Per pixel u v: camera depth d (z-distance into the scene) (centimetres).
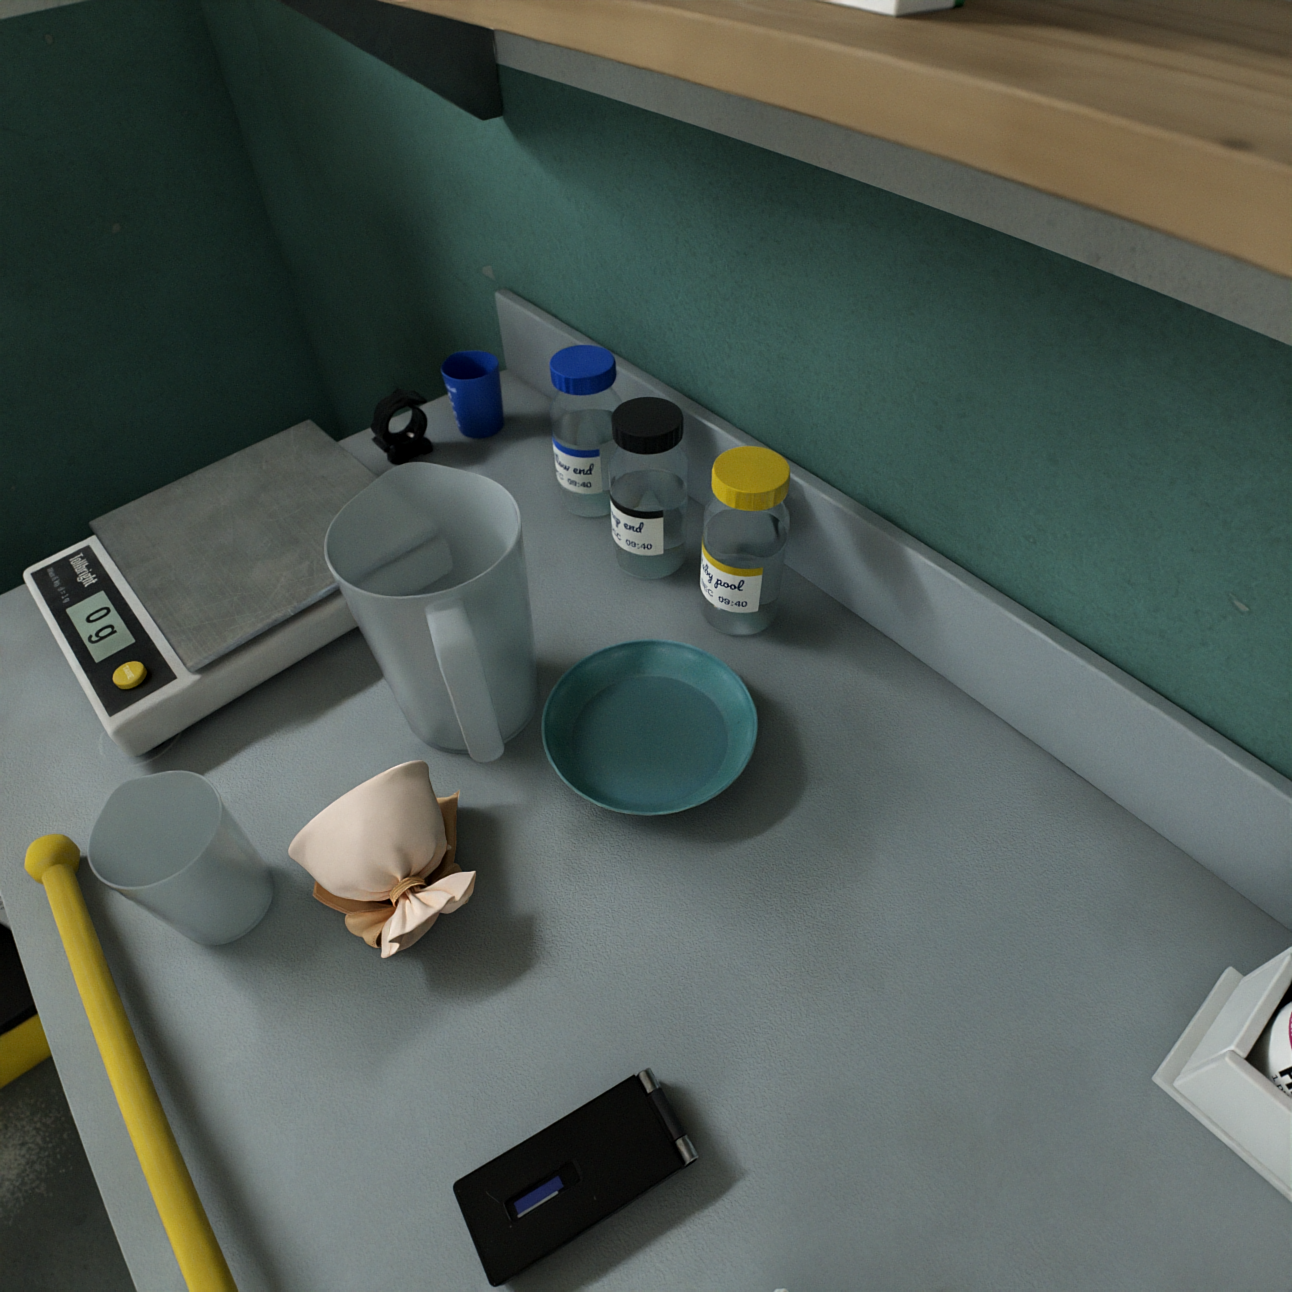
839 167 46.7
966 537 53.8
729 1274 36.6
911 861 50.4
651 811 51.4
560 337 77.3
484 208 79.3
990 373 46.1
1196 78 18.9
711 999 45.1
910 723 57.4
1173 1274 35.9
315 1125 41.0
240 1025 44.3
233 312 138.1
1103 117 16.7
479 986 45.8
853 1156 39.8
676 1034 43.9
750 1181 39.2
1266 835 44.8
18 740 57.3
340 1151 40.2
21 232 111.2
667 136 55.8
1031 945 46.7
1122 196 17.2
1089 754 52.5
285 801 53.8
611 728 56.9
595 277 71.0
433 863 47.9
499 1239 36.3
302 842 48.0
